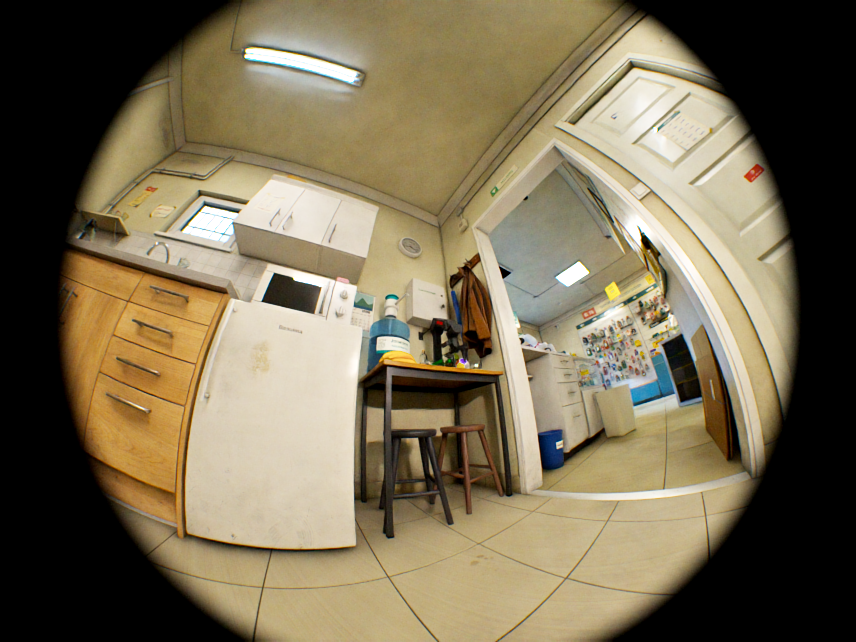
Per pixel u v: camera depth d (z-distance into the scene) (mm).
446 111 1389
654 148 499
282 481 397
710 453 298
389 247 1903
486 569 307
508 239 2858
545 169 1251
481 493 921
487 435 1166
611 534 276
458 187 2134
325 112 1269
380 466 1015
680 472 347
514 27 640
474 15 596
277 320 608
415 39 799
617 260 3117
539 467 903
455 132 1575
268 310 602
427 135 1602
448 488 1065
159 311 369
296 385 556
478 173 1930
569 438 1235
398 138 1612
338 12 497
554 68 889
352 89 1132
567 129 946
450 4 523
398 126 1503
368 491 898
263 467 388
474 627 124
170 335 368
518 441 952
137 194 581
